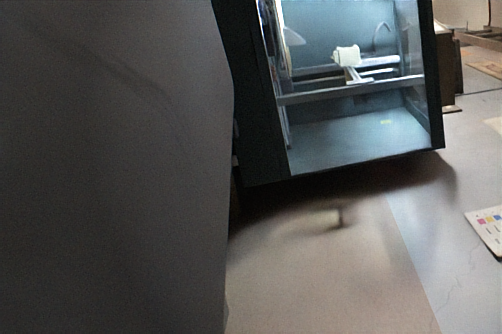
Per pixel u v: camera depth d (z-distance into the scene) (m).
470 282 0.721
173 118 0.051
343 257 0.821
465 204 0.974
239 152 0.959
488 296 0.685
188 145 0.055
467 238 0.845
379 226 0.916
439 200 1.003
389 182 1.120
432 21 1.023
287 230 0.934
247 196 1.070
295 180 1.185
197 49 0.067
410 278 0.744
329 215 0.981
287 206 1.041
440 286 0.718
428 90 1.061
